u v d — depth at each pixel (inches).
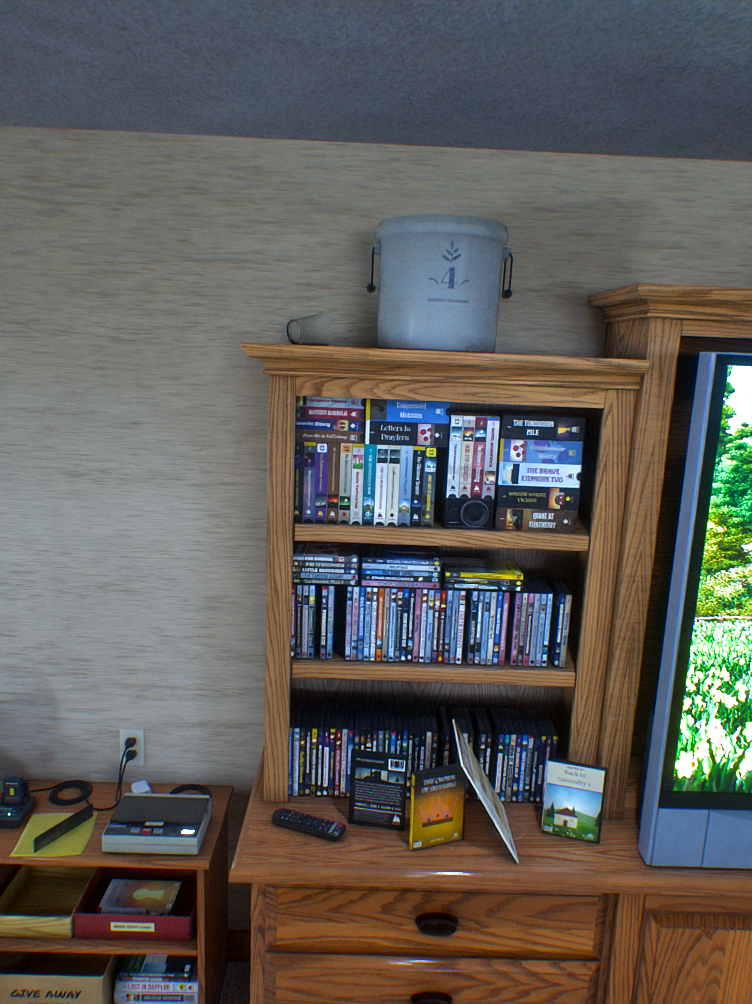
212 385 76.01
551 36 46.02
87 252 73.29
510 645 71.90
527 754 73.48
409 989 67.62
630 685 69.58
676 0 40.78
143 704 82.92
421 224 61.31
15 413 76.34
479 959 67.61
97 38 49.30
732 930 66.81
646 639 81.35
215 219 72.82
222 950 84.43
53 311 74.37
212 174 71.99
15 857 71.14
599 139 67.05
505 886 64.03
